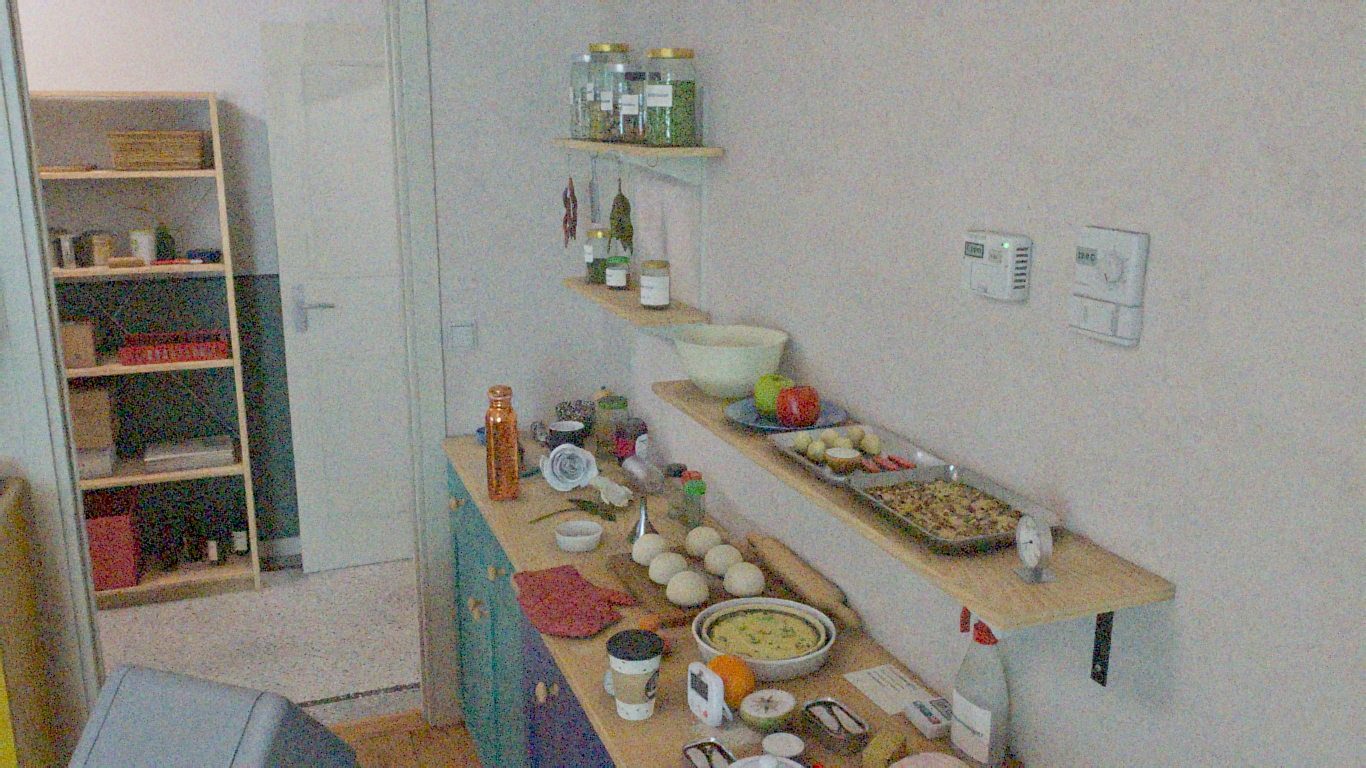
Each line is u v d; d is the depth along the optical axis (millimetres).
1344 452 1030
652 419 2848
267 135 3972
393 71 2850
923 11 1595
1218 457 1167
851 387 1878
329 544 4350
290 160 3984
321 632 3858
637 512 2503
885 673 1751
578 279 2869
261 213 4206
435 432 3067
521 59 2935
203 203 4127
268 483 4441
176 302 4170
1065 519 1358
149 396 4210
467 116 2918
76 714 2894
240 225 4189
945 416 1627
